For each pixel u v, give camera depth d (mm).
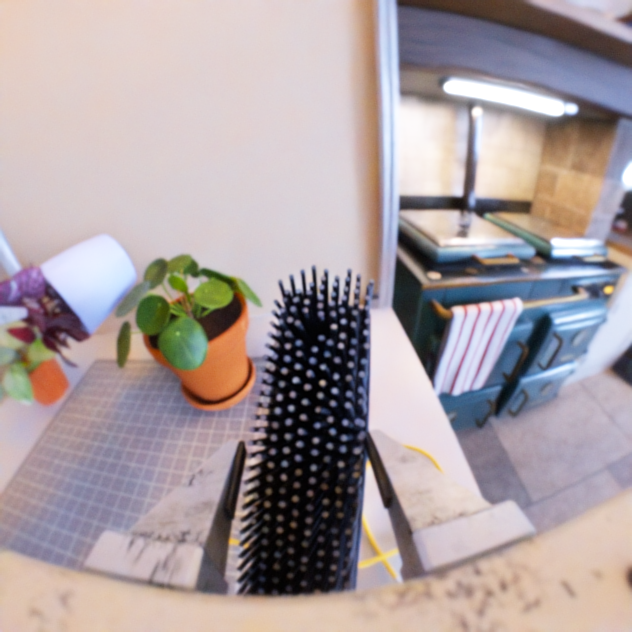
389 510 68
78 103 320
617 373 1190
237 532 255
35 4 203
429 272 673
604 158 666
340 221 530
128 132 374
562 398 1164
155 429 382
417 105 878
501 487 874
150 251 523
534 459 934
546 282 665
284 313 101
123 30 266
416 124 927
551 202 1010
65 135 347
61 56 264
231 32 301
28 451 319
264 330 596
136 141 387
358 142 439
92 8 232
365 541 242
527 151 975
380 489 72
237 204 491
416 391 422
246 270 576
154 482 304
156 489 295
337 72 359
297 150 441
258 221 516
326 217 523
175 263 375
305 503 81
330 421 83
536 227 809
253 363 468
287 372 91
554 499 761
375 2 278
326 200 503
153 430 380
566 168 865
